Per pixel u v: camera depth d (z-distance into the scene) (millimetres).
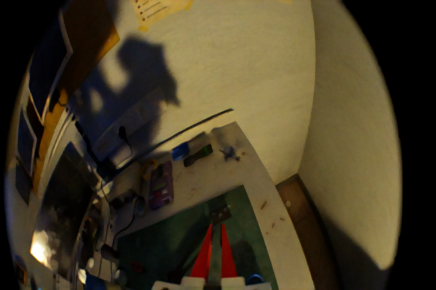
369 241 202
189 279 85
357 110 222
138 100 473
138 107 466
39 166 336
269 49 406
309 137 769
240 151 492
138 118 486
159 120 563
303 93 560
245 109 612
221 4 272
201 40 374
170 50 378
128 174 572
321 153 669
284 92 560
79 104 315
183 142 628
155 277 345
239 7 279
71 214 401
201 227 387
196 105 559
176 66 427
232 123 603
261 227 328
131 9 208
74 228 413
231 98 564
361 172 290
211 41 382
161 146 612
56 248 280
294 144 837
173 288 66
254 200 375
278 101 597
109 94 404
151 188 499
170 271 332
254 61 450
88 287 171
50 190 274
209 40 378
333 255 604
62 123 303
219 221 369
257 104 601
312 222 872
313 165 806
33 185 349
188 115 583
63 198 355
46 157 322
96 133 485
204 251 118
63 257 315
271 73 489
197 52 406
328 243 685
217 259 324
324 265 645
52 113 258
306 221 905
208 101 557
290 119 684
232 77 497
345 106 310
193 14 295
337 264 536
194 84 494
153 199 464
